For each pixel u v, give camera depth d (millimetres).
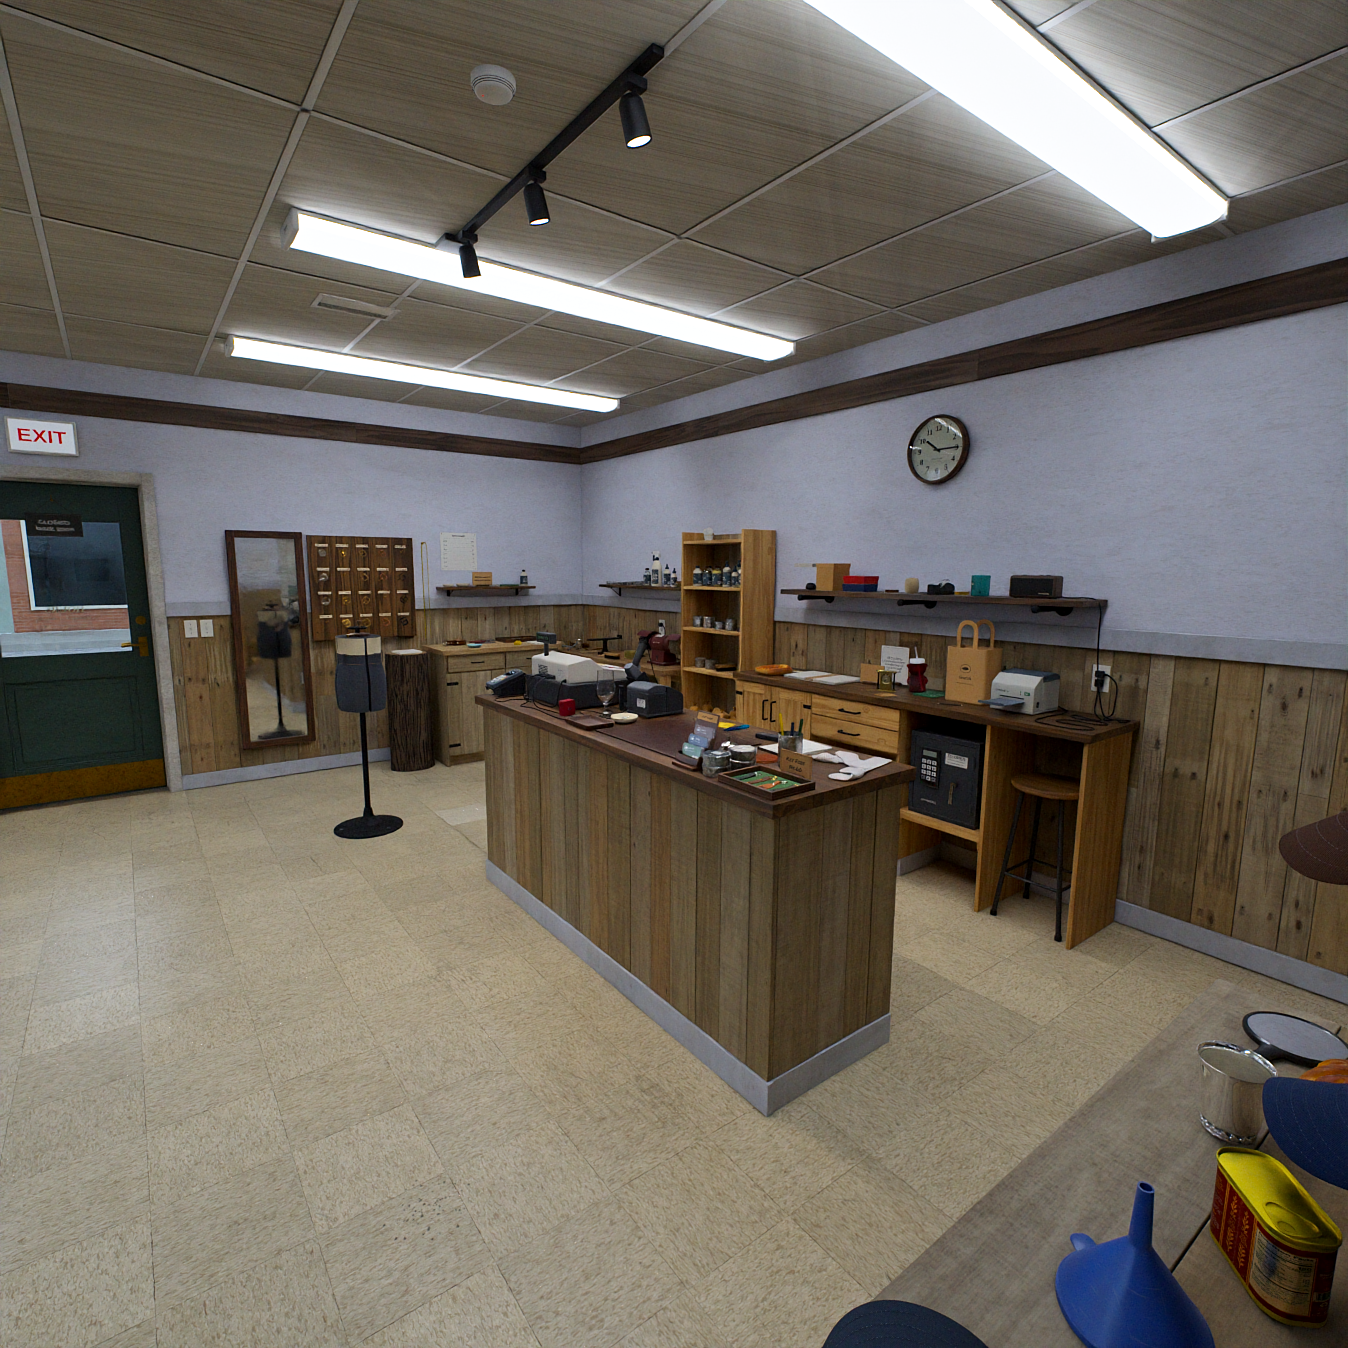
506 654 5748
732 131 2054
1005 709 3252
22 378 4265
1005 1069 2257
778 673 4258
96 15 1631
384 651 5682
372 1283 1575
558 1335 1470
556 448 6319
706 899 2205
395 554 5606
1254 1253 636
